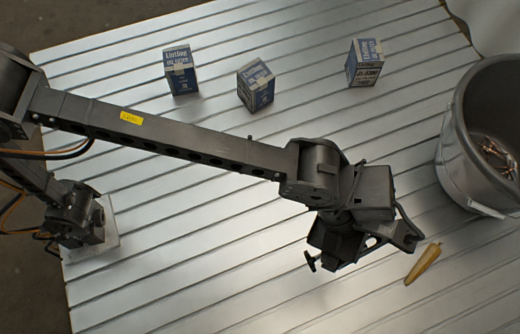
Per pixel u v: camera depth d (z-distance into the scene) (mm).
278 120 1054
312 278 885
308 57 1145
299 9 1222
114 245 888
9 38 2315
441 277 893
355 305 864
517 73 883
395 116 1068
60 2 2442
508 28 1057
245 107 1068
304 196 484
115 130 423
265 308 856
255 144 467
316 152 477
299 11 1218
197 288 870
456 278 893
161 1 2465
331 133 1047
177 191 974
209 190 967
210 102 1072
